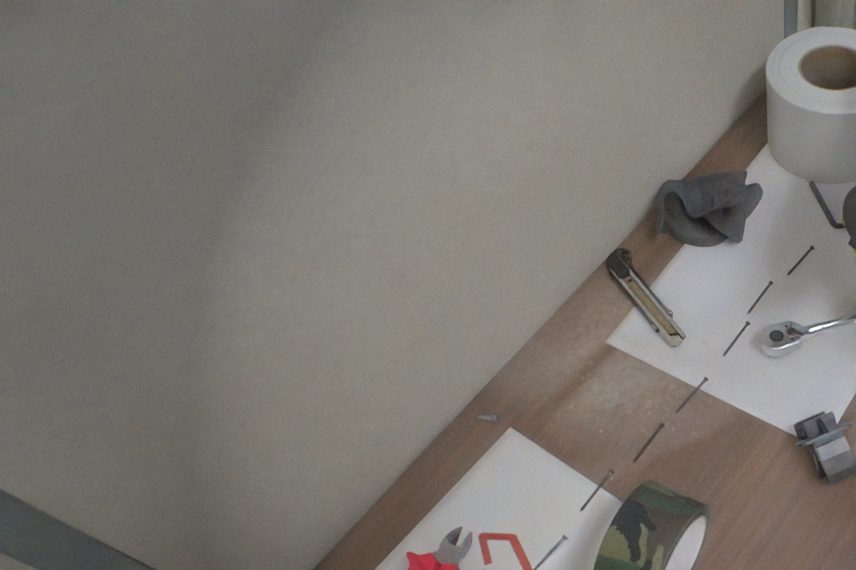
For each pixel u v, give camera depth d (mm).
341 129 554
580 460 790
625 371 842
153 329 503
